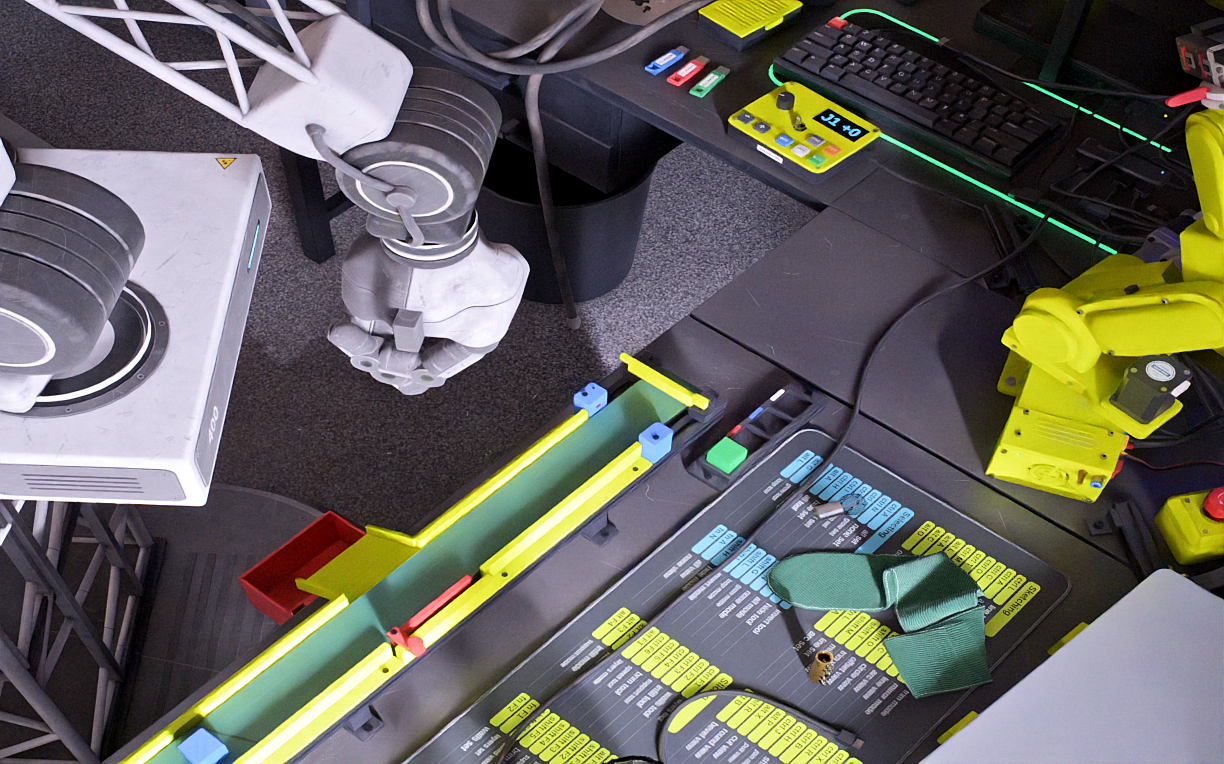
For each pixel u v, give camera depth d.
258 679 1.346
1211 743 1.330
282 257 2.656
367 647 1.366
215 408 1.300
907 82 1.846
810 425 1.596
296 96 0.928
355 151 0.961
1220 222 1.284
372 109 0.939
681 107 1.857
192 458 1.241
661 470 1.561
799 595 1.475
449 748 1.383
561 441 1.495
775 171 1.800
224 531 2.009
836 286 1.702
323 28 0.946
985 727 1.358
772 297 1.692
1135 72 1.859
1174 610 1.423
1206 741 1.331
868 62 1.857
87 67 2.915
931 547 1.511
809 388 1.623
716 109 1.856
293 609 1.482
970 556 1.507
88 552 1.961
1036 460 1.514
